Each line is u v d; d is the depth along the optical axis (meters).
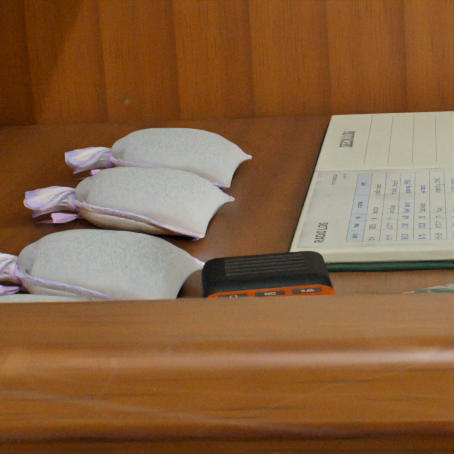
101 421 0.255
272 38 1.104
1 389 0.255
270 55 1.108
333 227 0.765
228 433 0.255
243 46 1.107
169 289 0.671
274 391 0.251
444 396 0.249
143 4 1.105
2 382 0.255
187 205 0.792
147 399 0.253
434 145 0.943
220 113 1.122
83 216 0.821
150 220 0.788
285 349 0.252
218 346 0.254
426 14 1.091
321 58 1.105
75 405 0.255
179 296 0.700
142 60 1.116
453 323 0.258
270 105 1.118
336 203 0.813
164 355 0.253
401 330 0.255
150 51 1.114
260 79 1.113
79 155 0.935
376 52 1.101
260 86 1.114
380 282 0.706
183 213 0.789
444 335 0.252
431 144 0.947
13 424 0.257
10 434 0.258
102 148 0.938
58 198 0.828
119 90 1.124
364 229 0.759
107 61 1.119
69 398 0.255
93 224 0.820
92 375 0.254
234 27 1.104
